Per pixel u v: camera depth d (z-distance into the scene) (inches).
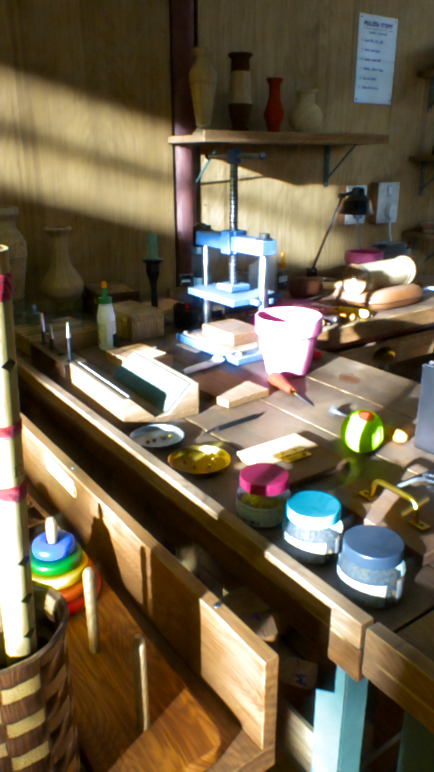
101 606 27.37
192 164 79.26
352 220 96.88
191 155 78.75
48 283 67.46
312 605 24.89
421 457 37.86
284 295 86.08
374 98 94.64
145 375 47.28
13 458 14.02
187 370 52.16
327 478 35.43
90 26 67.99
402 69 96.38
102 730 21.44
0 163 66.65
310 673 44.97
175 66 74.86
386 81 95.06
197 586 23.52
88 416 41.13
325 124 90.70
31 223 70.34
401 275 80.50
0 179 67.11
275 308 53.65
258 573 27.73
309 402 46.41
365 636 23.07
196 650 23.98
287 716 40.97
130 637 25.60
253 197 86.99
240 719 22.13
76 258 74.59
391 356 77.02
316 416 43.90
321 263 98.15
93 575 23.62
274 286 92.10
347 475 35.75
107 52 69.83
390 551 24.77
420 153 104.12
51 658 16.68
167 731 21.40
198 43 75.79
